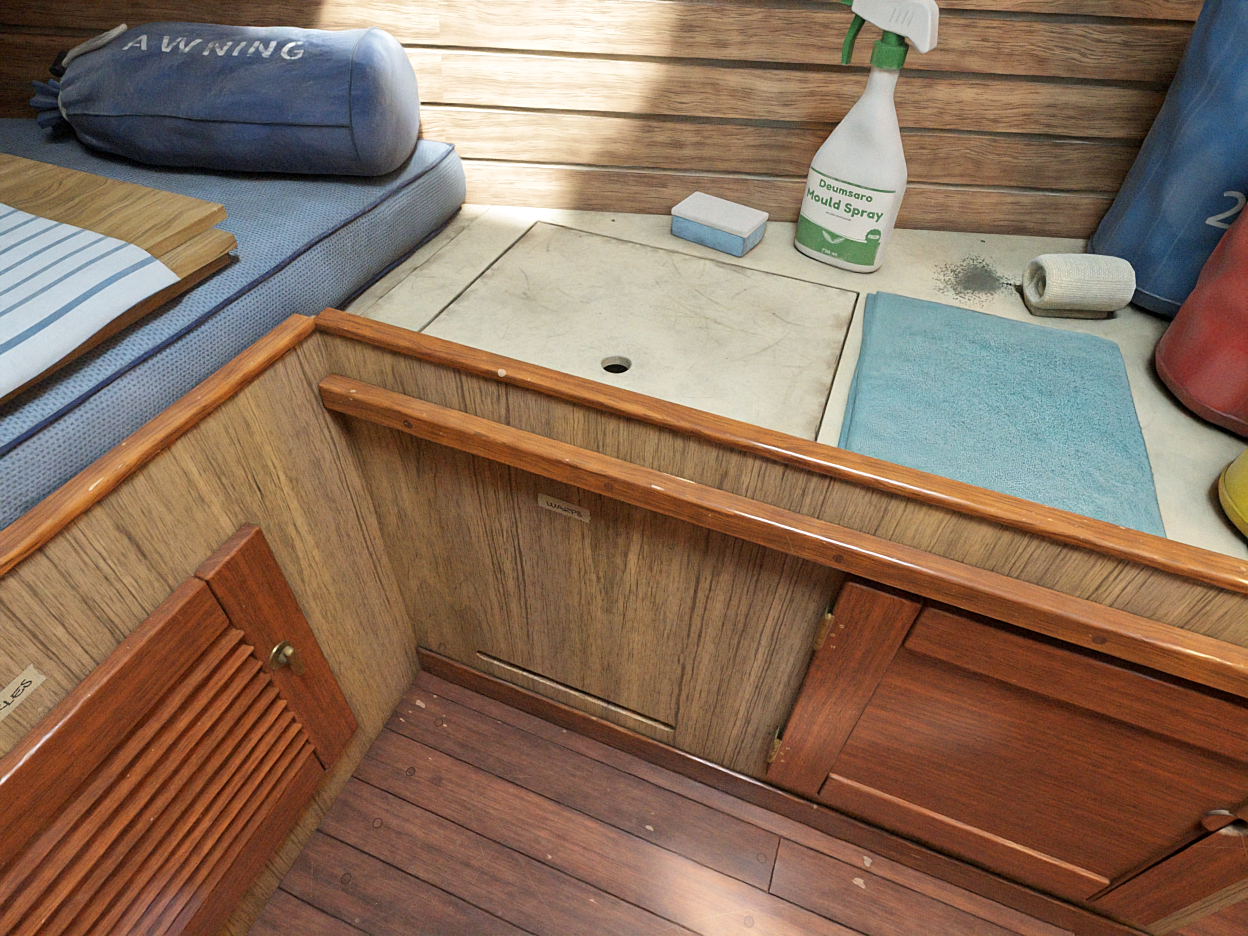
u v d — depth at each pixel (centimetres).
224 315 58.2
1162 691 52.8
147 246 54.3
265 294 61.4
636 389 65.2
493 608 85.8
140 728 56.2
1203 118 67.1
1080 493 56.2
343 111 65.8
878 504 53.4
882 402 63.4
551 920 82.9
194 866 66.2
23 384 45.9
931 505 51.6
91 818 54.0
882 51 68.3
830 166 76.4
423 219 79.6
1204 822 60.7
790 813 90.5
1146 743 57.9
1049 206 89.9
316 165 69.5
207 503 57.7
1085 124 84.9
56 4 79.4
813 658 66.5
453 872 86.0
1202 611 49.0
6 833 47.2
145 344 53.3
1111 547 48.0
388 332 61.9
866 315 74.6
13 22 80.5
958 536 52.5
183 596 56.5
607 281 78.5
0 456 45.3
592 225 87.6
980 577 52.8
